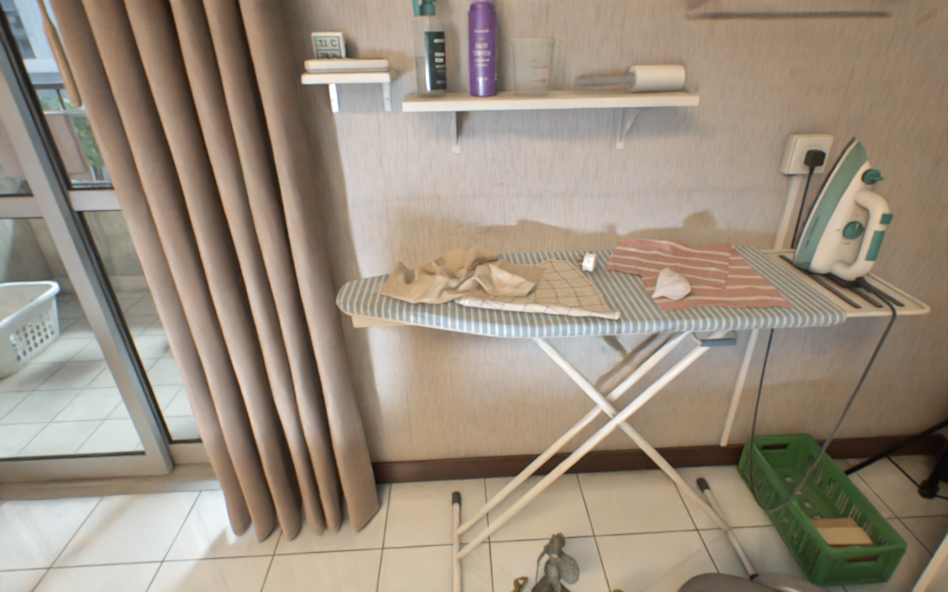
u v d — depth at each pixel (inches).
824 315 35.38
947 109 45.78
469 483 62.68
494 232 48.80
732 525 56.90
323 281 43.21
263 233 39.09
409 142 44.46
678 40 41.89
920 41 42.98
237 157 37.73
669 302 37.04
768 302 36.67
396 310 36.80
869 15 41.82
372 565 53.18
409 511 59.13
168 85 34.12
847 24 42.05
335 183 45.76
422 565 53.11
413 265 49.93
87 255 51.38
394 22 40.12
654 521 57.50
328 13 39.58
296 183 38.18
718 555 53.69
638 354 56.48
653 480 62.73
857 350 57.96
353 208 46.92
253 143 36.51
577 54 41.94
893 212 50.20
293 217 38.77
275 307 44.93
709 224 49.68
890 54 43.33
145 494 61.82
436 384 56.82
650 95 39.01
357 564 53.30
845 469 63.89
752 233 50.39
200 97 34.22
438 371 56.01
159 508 59.96
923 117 45.99
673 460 63.66
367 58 41.20
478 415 59.25
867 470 63.71
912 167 48.14
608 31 41.28
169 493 61.91
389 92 42.34
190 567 53.25
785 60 43.07
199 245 38.90
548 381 57.52
